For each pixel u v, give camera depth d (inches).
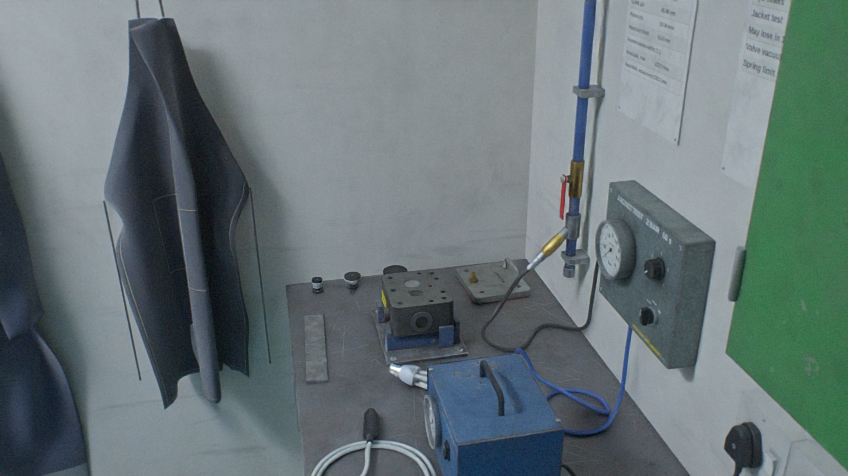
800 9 21.03
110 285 69.29
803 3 20.90
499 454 43.42
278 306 73.84
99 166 64.67
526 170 73.47
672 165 47.13
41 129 62.44
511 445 43.33
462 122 70.03
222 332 73.53
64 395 72.25
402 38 65.66
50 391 71.93
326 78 65.69
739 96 39.52
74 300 69.15
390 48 65.80
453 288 71.50
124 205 62.47
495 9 66.34
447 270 74.86
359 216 71.73
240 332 72.77
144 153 63.03
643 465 49.50
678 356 46.07
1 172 61.86
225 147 64.04
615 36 52.98
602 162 57.09
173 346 69.54
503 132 71.31
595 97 57.18
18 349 67.19
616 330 57.58
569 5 60.25
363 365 60.17
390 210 72.15
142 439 76.78
